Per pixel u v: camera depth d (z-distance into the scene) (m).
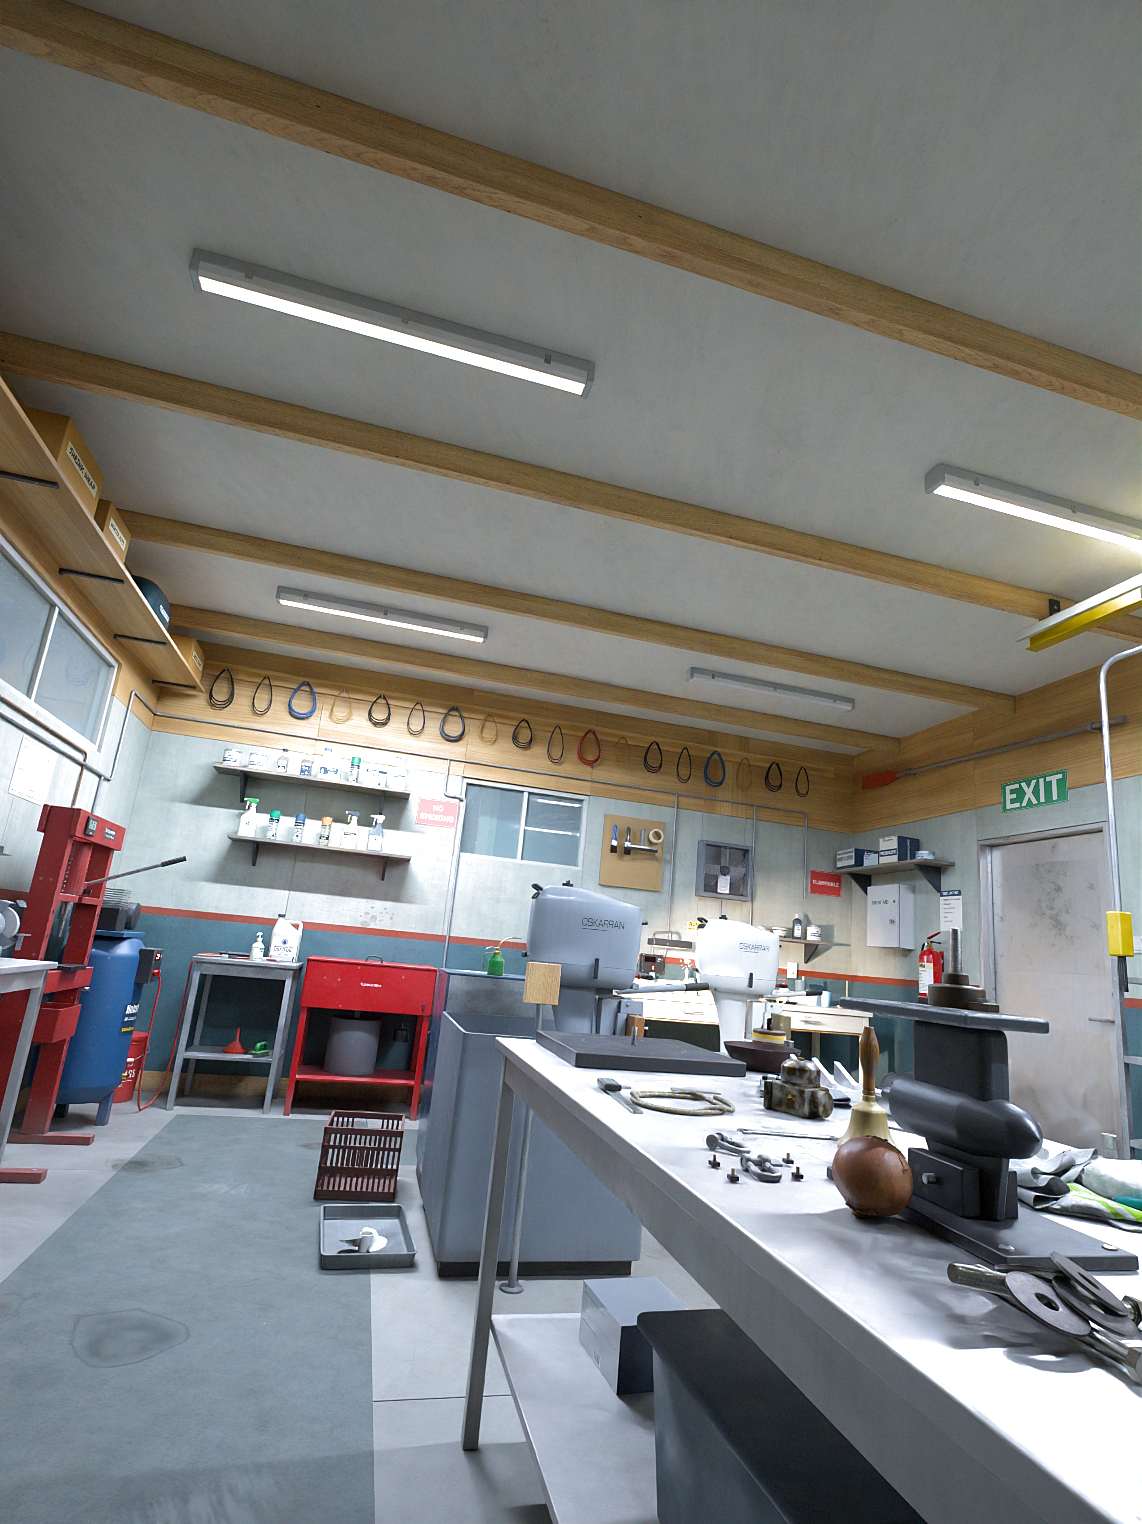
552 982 2.719
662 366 2.540
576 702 6.002
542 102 1.785
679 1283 2.673
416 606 4.549
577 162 1.912
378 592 4.412
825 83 1.693
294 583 4.399
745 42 1.632
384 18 1.651
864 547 3.484
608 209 1.957
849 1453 0.944
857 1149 0.742
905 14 1.560
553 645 4.932
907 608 4.008
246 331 2.561
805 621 4.265
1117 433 2.644
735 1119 1.159
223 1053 4.652
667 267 2.177
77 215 2.191
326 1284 2.410
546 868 5.777
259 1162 3.582
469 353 2.458
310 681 5.571
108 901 4.233
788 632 4.422
